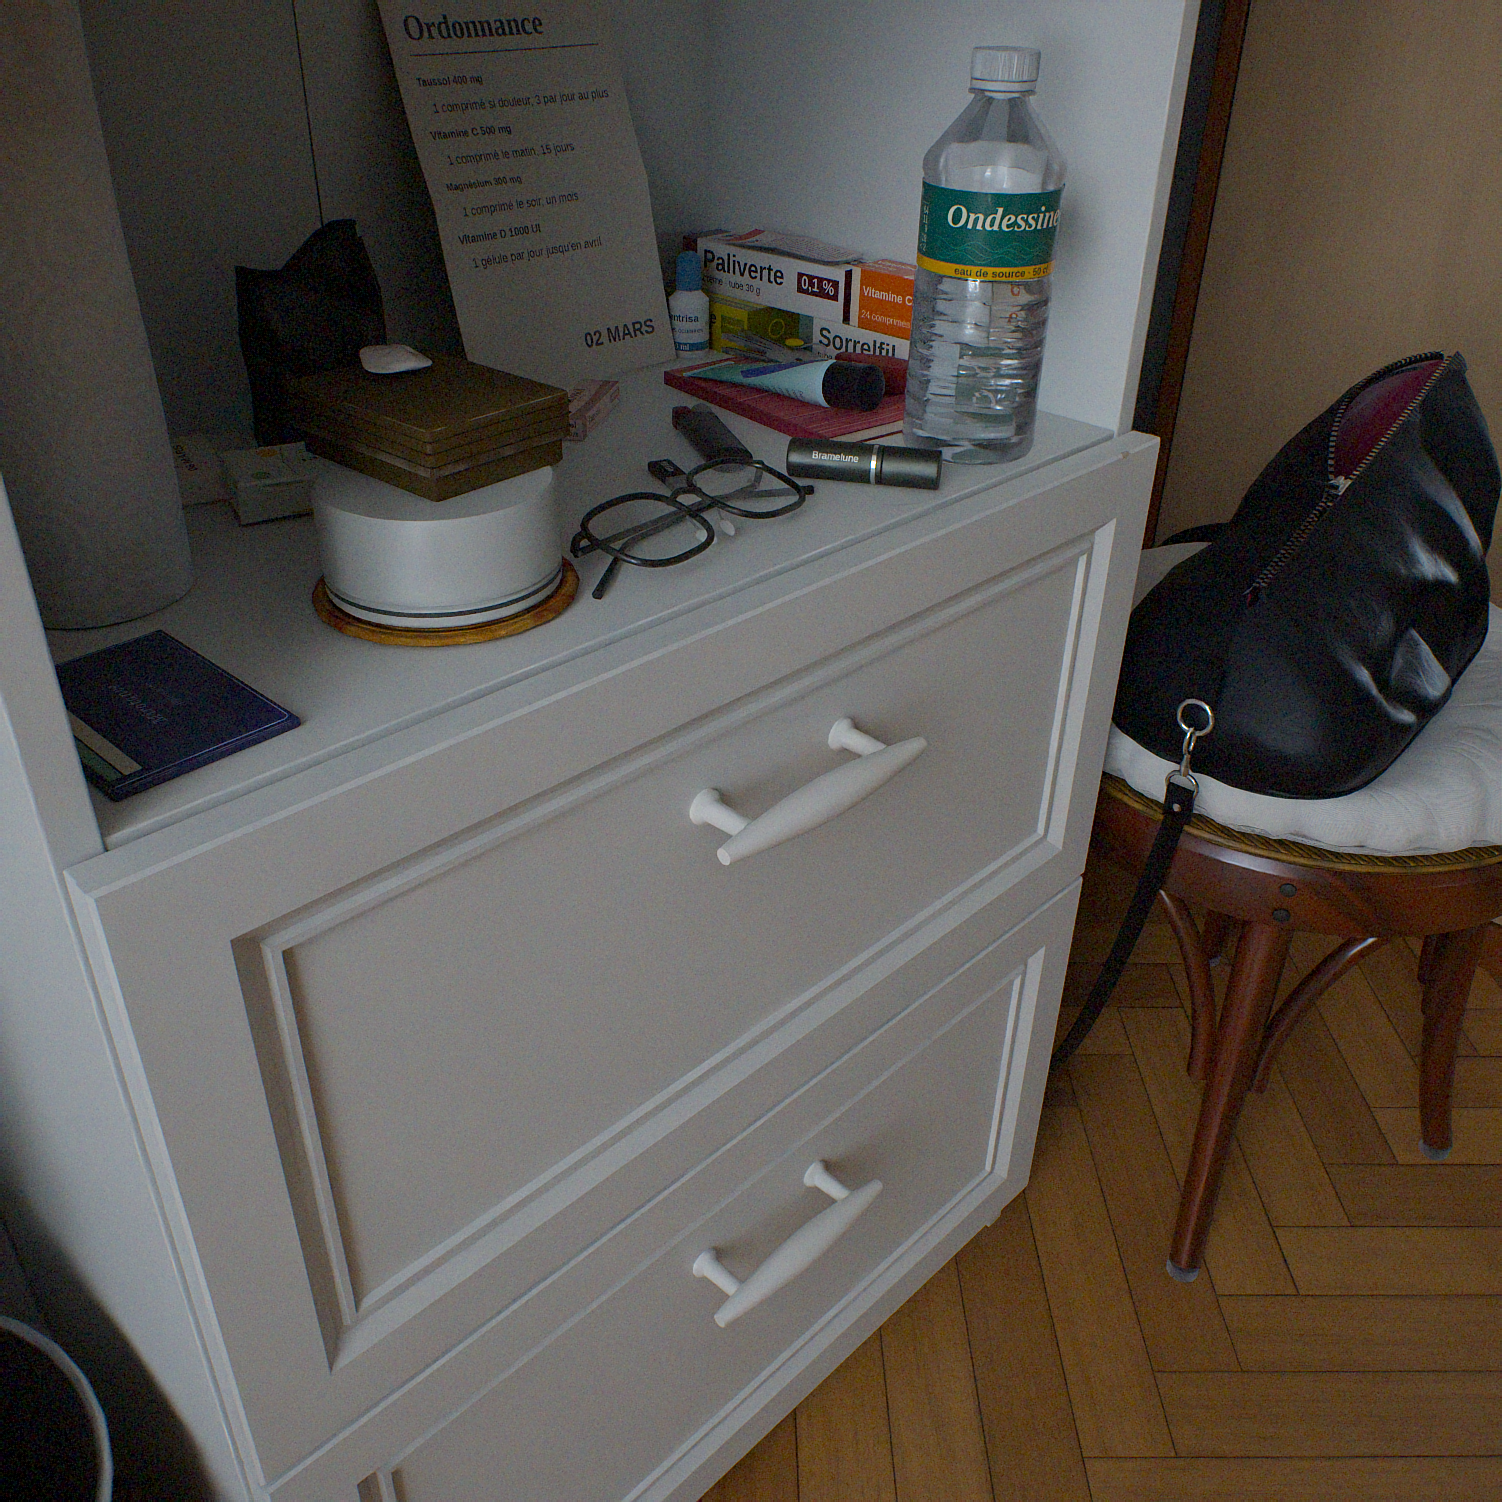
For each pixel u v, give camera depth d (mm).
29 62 433
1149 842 900
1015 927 855
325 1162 505
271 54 667
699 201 895
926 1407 953
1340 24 1145
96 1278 637
